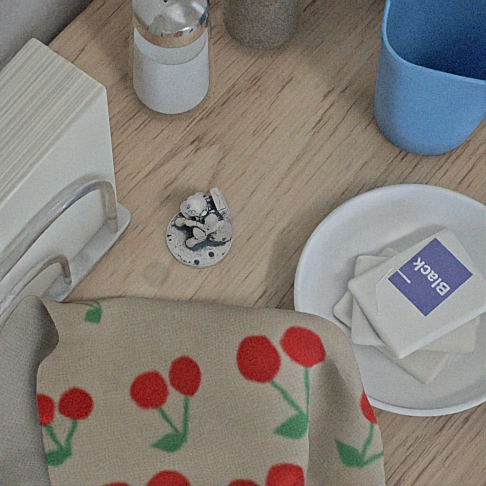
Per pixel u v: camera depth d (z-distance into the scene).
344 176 0.681
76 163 0.573
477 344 0.648
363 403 0.605
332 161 0.684
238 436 0.614
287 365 0.603
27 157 0.537
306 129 0.688
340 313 0.643
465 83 0.593
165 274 0.660
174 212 0.670
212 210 0.638
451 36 0.671
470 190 0.683
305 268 0.636
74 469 0.611
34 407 0.634
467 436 0.643
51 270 0.636
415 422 0.643
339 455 0.617
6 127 0.540
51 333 0.643
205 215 0.638
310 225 0.672
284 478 0.601
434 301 0.631
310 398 0.622
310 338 0.602
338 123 0.691
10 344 0.629
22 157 0.537
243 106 0.691
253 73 0.697
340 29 0.708
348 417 0.610
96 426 0.625
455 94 0.607
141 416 0.631
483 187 0.684
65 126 0.542
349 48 0.705
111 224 0.650
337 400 0.612
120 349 0.642
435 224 0.662
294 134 0.687
